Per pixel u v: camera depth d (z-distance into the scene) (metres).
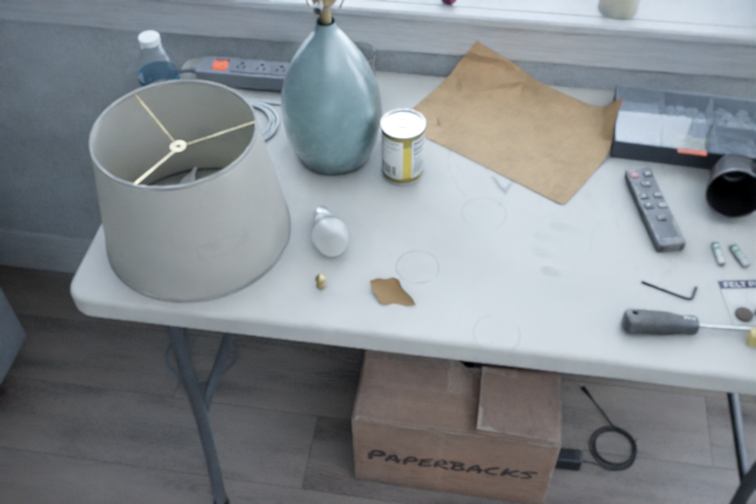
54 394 1.953
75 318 2.101
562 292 1.190
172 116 1.258
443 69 1.556
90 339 2.057
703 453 1.830
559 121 1.439
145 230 1.107
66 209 2.028
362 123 1.276
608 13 1.416
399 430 1.608
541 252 1.241
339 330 1.154
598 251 1.241
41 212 2.051
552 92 1.491
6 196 2.026
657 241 1.228
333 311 1.172
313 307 1.178
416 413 1.607
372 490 1.783
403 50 1.522
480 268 1.222
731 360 1.109
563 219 1.285
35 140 1.865
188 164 1.354
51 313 2.112
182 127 1.283
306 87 1.238
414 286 1.201
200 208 1.088
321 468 1.818
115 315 1.208
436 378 1.654
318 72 1.224
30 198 2.017
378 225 1.282
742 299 1.176
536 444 1.569
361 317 1.165
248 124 1.145
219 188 1.085
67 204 2.013
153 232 1.106
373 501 1.766
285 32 1.532
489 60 1.504
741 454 1.479
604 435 1.863
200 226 1.105
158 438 1.872
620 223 1.278
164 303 1.186
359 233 1.271
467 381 1.669
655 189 1.298
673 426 1.876
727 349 1.121
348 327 1.154
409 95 1.495
